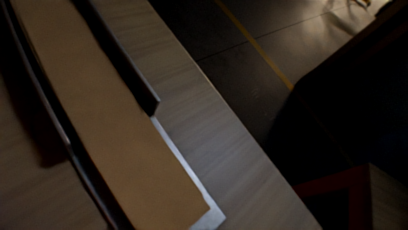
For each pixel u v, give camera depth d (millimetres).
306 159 1316
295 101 1527
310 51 1948
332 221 1182
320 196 476
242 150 208
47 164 138
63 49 164
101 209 138
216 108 219
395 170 1687
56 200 131
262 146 1224
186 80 219
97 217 137
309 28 2164
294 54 1808
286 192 207
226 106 225
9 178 124
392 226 340
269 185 202
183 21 1435
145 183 145
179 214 145
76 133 143
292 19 2097
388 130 1687
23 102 148
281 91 1514
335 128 1579
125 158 147
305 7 2382
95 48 176
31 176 131
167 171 155
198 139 194
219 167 190
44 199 128
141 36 222
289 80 1611
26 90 153
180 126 193
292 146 1317
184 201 150
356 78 1718
